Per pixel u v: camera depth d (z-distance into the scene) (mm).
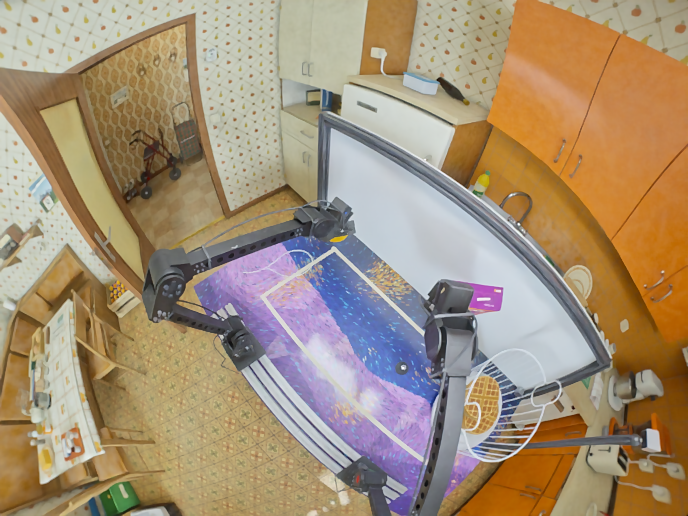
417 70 1099
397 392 770
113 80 1018
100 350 804
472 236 665
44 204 446
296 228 562
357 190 998
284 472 965
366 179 917
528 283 553
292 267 1069
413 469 558
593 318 686
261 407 1254
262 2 801
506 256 589
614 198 347
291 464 1015
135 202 2310
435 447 232
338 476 524
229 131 1591
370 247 1156
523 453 727
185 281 373
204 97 1217
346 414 712
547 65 331
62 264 755
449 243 758
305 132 1645
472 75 857
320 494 867
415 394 764
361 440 649
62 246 742
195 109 1237
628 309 438
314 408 719
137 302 1506
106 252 692
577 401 473
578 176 493
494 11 412
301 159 1906
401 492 469
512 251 527
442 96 873
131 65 1092
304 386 768
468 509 549
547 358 550
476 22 558
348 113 1038
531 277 536
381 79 923
